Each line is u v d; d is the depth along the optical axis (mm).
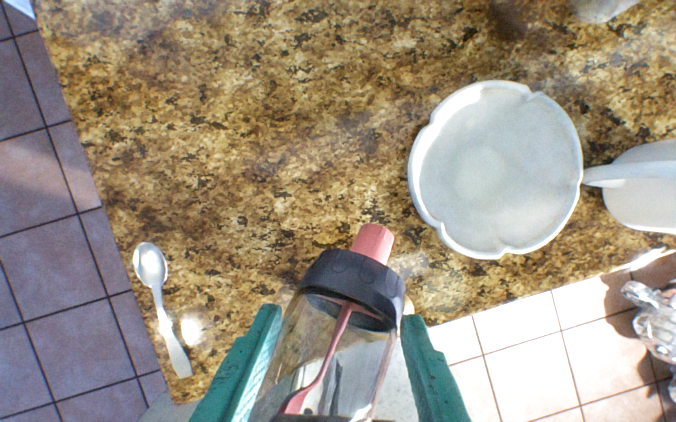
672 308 1131
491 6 320
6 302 1221
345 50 318
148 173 320
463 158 313
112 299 1234
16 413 1252
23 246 1210
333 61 319
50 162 1193
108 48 311
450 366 1299
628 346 1319
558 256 340
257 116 320
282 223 327
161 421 492
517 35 323
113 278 1229
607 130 333
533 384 1316
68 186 1203
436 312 339
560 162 291
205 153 320
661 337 1134
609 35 326
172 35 312
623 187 304
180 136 318
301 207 327
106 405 1261
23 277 1217
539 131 293
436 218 284
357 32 318
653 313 1163
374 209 330
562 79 328
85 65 311
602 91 330
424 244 334
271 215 326
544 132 291
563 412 1329
